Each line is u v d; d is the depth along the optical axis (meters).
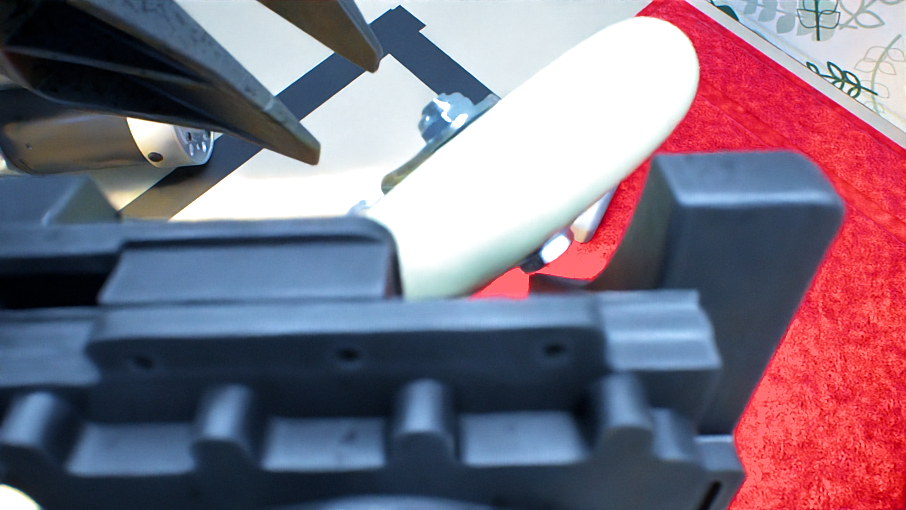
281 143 0.176
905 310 0.459
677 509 0.070
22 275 0.070
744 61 0.553
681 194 0.070
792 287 0.079
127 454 0.065
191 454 0.061
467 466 0.063
